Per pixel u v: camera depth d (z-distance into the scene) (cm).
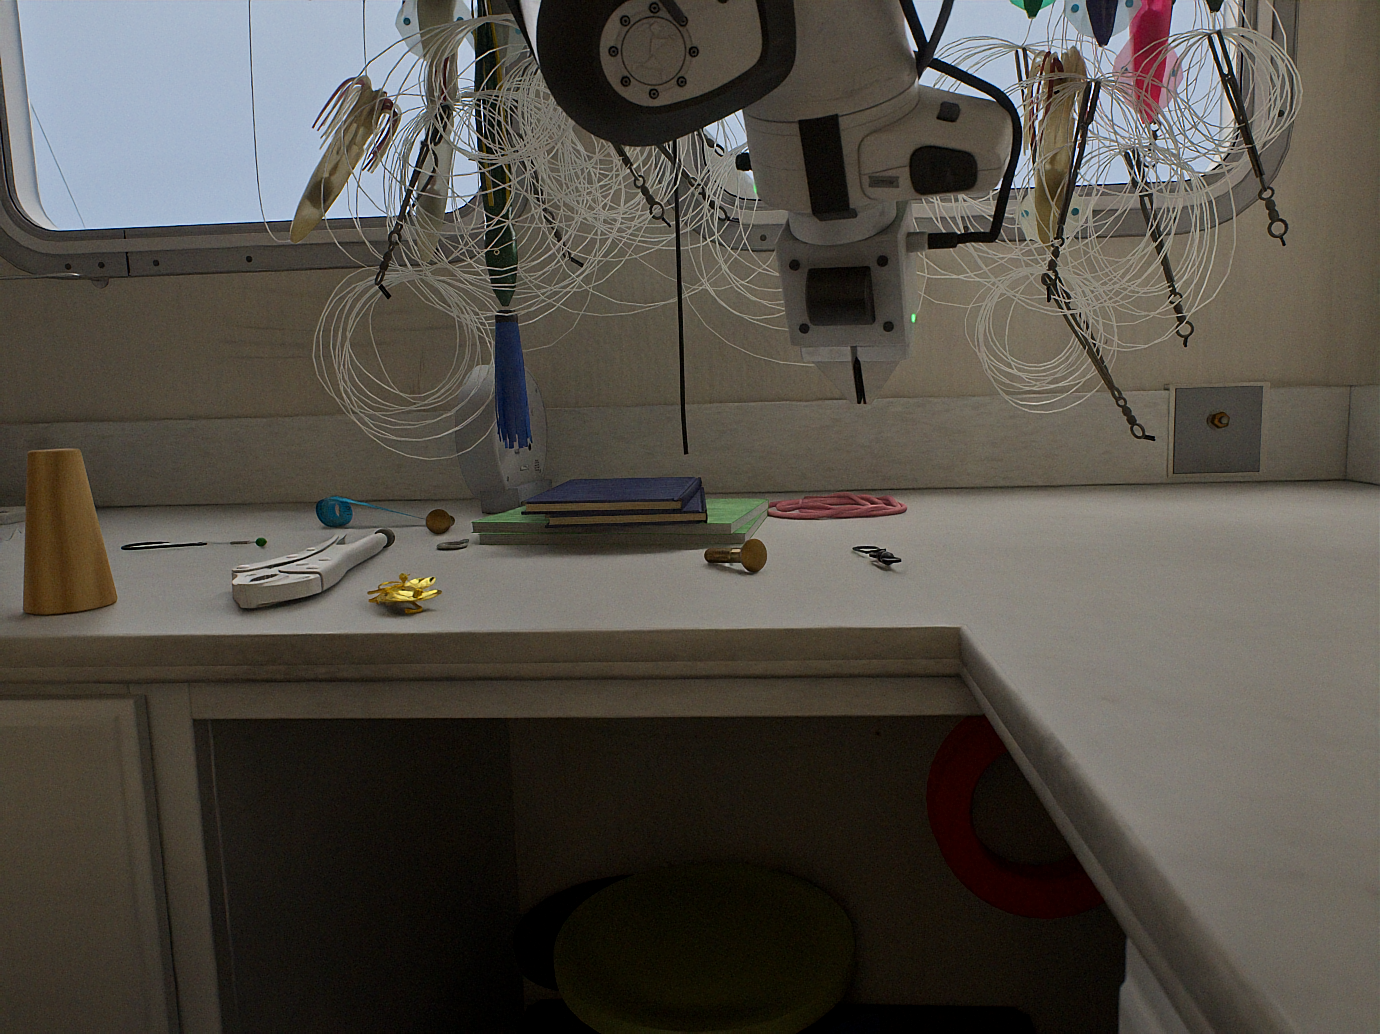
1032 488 114.2
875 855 124.3
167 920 58.7
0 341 124.1
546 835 127.2
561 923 111.0
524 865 127.9
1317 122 109.7
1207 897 24.2
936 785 116.3
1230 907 23.7
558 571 70.7
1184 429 113.1
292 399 122.3
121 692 57.5
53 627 57.7
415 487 121.0
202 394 123.0
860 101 46.1
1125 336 114.1
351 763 78.9
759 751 123.7
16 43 123.3
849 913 125.5
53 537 60.9
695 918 105.2
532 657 53.5
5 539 96.9
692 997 92.0
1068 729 36.0
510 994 123.5
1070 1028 125.3
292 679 54.7
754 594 60.9
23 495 124.9
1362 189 109.4
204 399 123.1
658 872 114.8
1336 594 56.2
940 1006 123.2
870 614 54.8
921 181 48.0
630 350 118.5
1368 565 64.1
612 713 55.5
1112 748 34.1
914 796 122.9
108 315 122.6
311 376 121.7
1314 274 111.7
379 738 84.5
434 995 96.6
